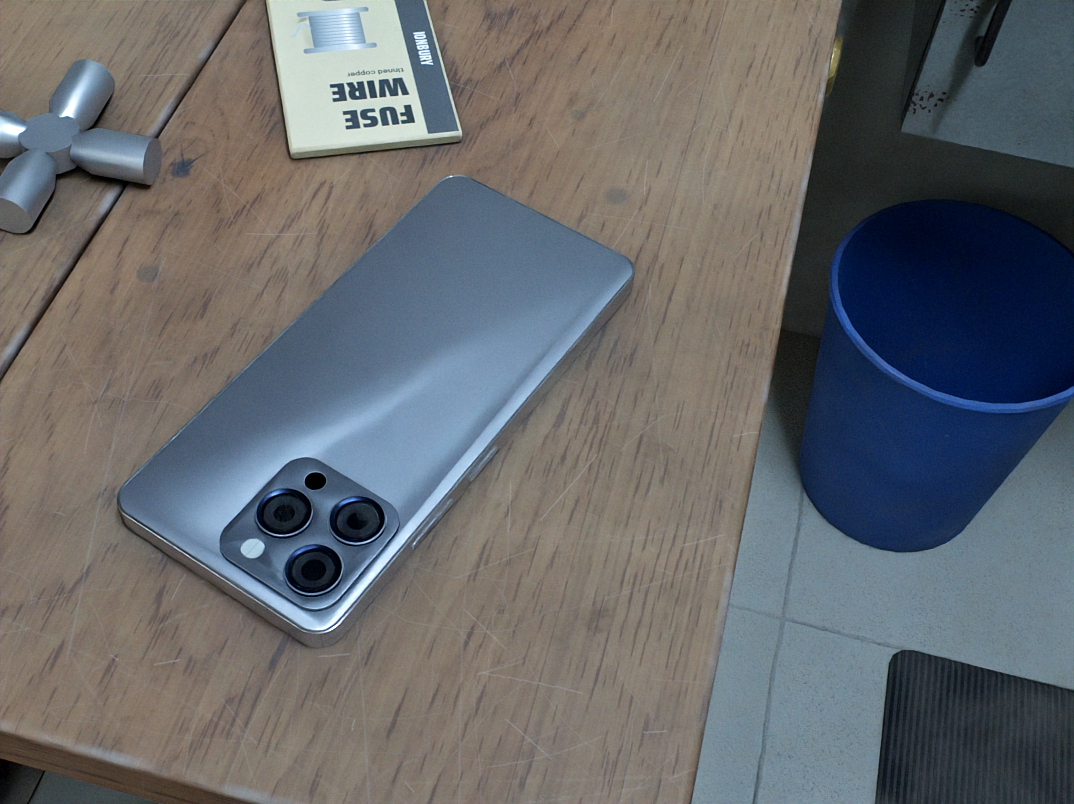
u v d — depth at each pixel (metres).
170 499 0.370
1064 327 1.209
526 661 0.356
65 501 0.377
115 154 0.443
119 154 0.443
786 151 0.484
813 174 1.295
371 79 0.487
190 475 0.375
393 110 0.477
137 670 0.348
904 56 1.171
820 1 0.540
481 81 0.498
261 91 0.487
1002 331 1.283
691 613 0.368
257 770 0.333
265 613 0.355
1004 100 0.938
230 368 0.409
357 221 0.450
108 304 0.422
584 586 0.371
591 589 0.370
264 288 0.430
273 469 0.378
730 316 0.434
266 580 0.355
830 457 1.251
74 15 0.507
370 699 0.347
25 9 0.508
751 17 0.531
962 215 1.227
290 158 0.467
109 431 0.393
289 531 0.363
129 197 0.451
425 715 0.345
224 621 0.358
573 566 0.374
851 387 1.157
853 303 1.278
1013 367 1.286
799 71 0.512
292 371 0.399
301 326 0.410
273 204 0.453
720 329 0.431
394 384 0.399
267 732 0.340
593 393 0.412
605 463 0.396
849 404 1.174
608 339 0.425
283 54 0.492
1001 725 1.196
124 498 0.369
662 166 0.476
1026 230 1.211
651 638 0.362
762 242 0.456
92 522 0.374
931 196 1.280
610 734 0.345
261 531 0.364
